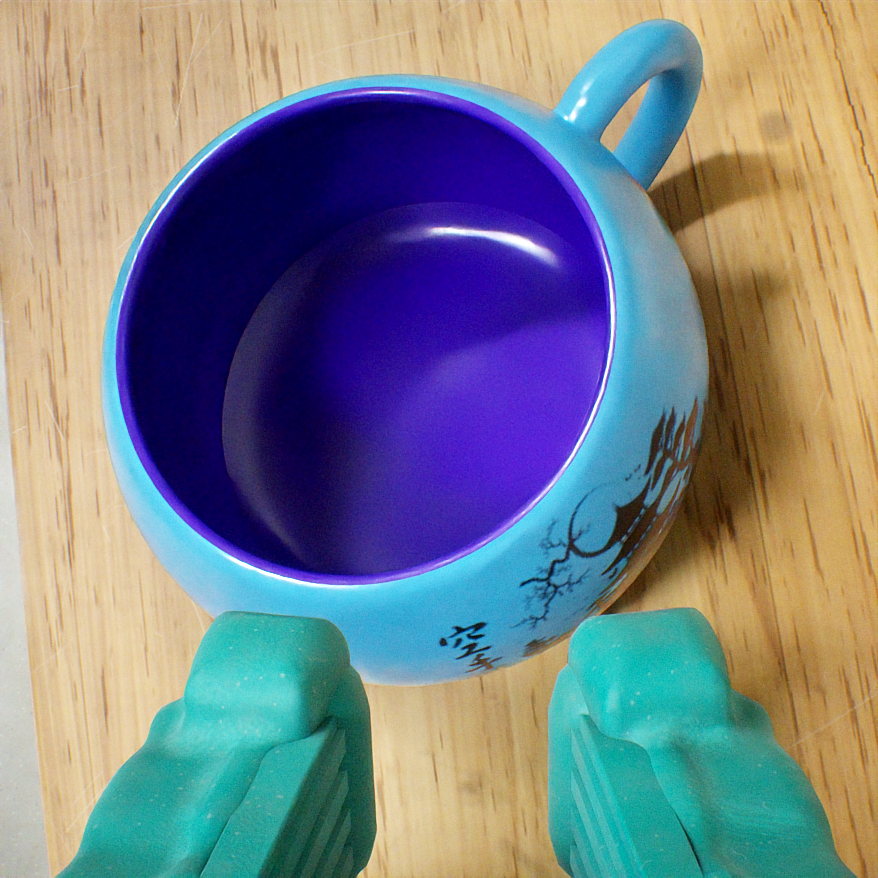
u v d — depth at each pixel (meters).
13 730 1.140
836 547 0.337
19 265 0.386
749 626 0.337
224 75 0.386
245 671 0.182
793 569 0.338
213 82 0.386
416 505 0.349
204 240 0.344
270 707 0.181
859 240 0.349
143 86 0.389
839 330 0.346
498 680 0.345
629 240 0.295
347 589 0.288
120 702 0.360
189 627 0.360
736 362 0.349
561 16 0.372
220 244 0.349
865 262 0.348
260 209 0.350
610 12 0.370
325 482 0.354
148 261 0.311
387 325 0.359
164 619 0.361
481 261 0.358
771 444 0.344
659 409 0.295
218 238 0.347
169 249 0.328
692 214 0.357
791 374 0.346
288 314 0.363
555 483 0.285
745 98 0.360
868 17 0.359
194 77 0.387
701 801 0.170
